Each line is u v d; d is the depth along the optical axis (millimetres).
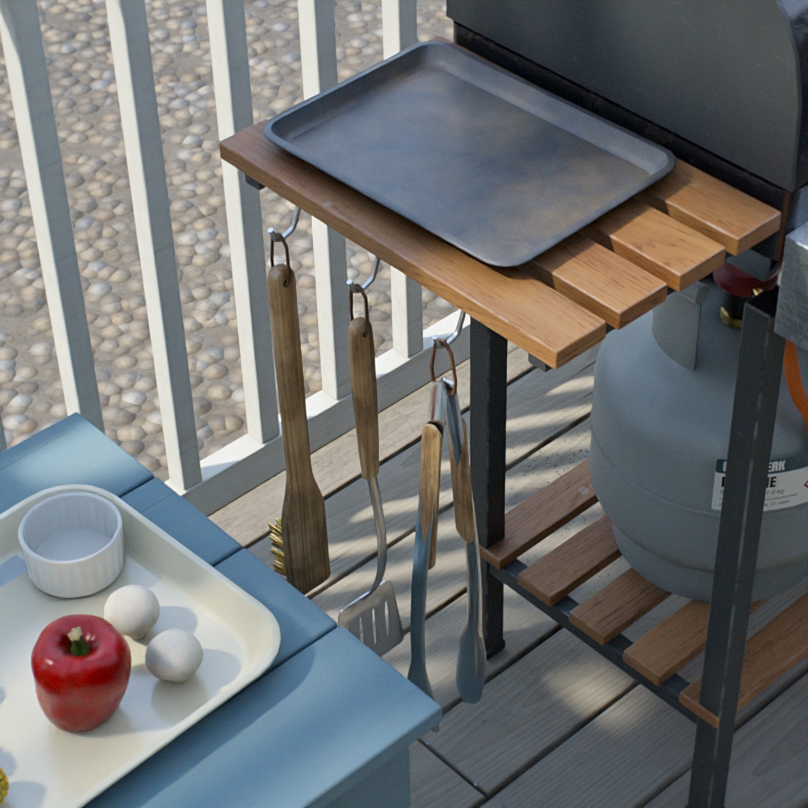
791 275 1606
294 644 1643
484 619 2283
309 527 1829
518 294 1491
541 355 1452
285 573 1874
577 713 2259
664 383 1993
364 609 1813
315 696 1598
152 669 1584
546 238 1544
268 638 1614
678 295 1943
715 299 2055
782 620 2111
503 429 2111
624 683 2292
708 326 2019
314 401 2486
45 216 2000
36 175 1971
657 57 1608
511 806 2158
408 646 2345
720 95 1573
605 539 2214
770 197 1583
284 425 1746
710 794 2089
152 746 1523
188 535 1748
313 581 1873
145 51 1986
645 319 2057
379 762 1560
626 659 2085
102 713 1550
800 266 1593
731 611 1908
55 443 1849
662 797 2163
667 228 1554
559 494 2273
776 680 2291
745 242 1551
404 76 1738
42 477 1812
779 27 1491
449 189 1600
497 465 2137
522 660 2324
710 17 1541
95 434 1858
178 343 2227
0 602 1686
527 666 2316
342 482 2574
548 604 2154
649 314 2059
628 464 2039
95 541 1731
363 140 1660
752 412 1746
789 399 1966
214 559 1724
